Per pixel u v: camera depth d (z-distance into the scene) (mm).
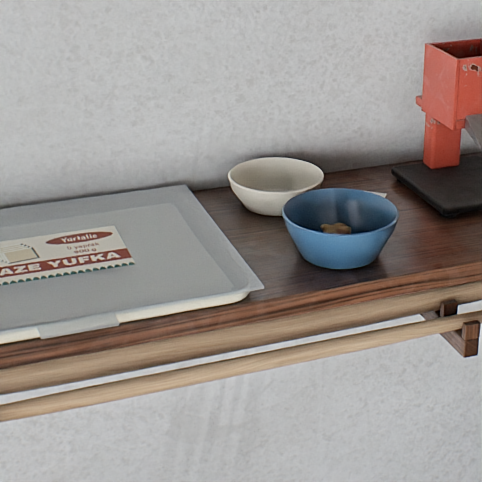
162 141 1089
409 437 1336
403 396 1313
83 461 1162
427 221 1056
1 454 1121
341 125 1166
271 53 1108
